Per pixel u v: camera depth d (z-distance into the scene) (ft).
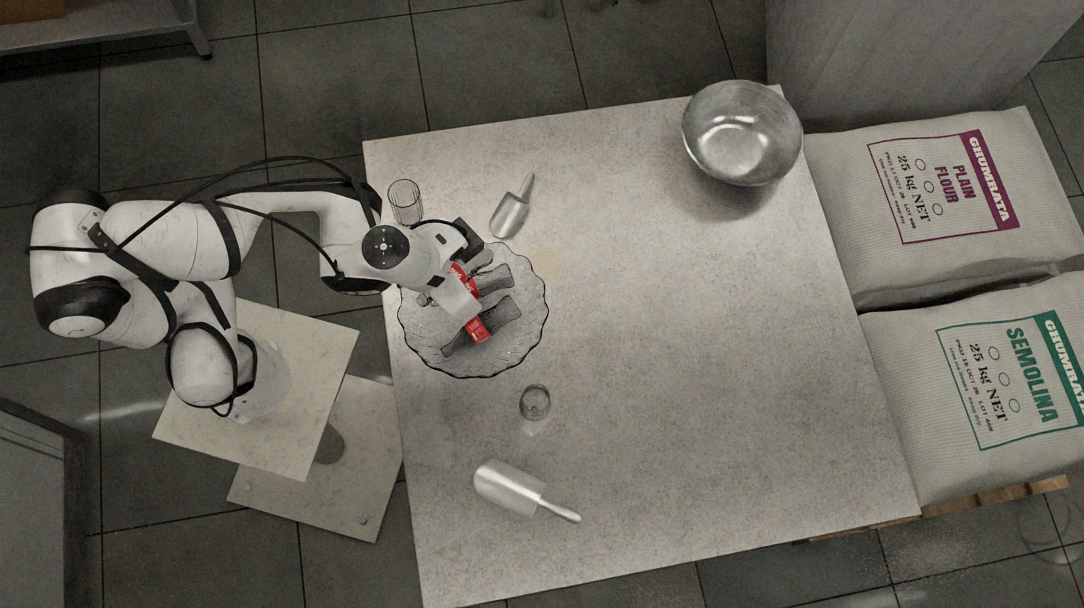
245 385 5.188
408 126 9.253
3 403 6.612
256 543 7.657
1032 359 6.164
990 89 7.891
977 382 6.088
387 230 4.089
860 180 6.656
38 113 9.126
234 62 9.454
